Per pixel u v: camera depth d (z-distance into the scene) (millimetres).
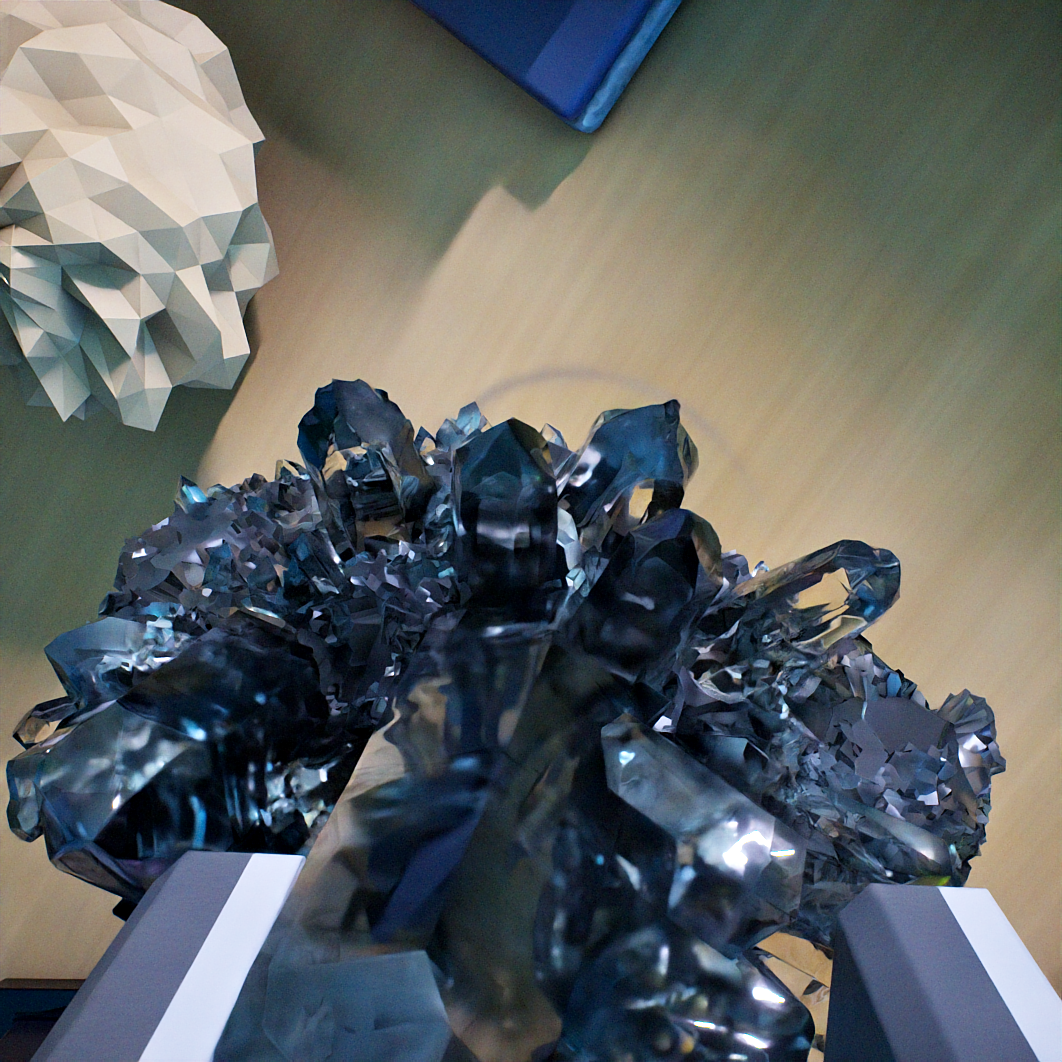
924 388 262
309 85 293
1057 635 260
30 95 258
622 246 277
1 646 334
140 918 99
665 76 270
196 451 312
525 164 281
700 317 274
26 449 326
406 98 287
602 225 277
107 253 258
